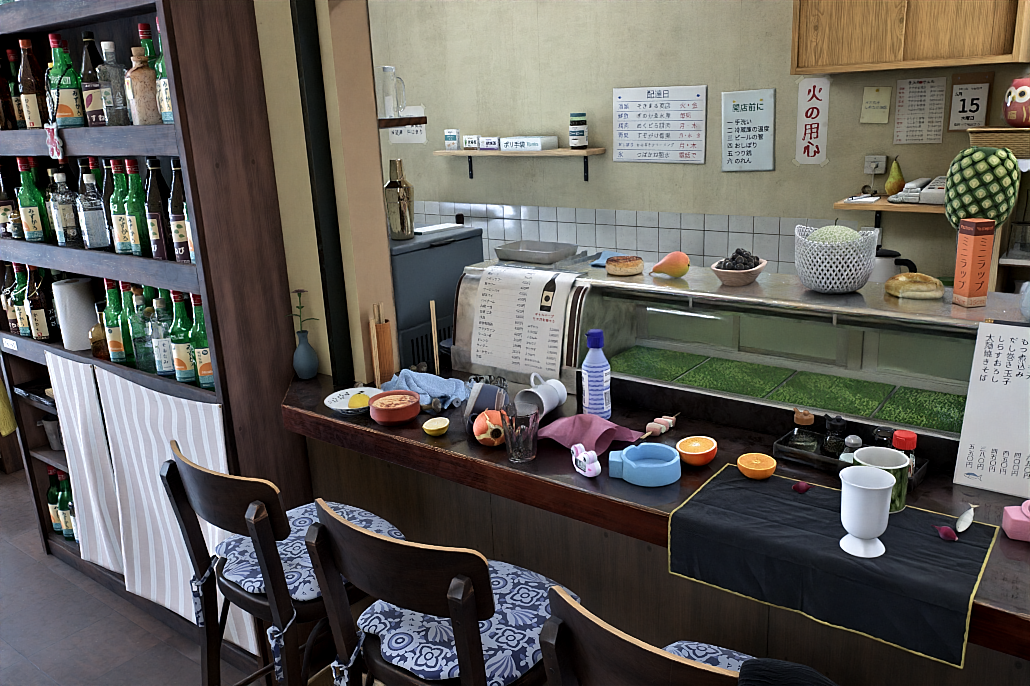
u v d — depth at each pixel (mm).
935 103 2727
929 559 1290
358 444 1961
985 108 2628
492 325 2218
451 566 1385
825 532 1382
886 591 1248
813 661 1608
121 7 2062
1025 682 1376
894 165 2766
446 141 3909
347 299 2211
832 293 1812
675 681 1095
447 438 1849
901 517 1419
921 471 1527
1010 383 1500
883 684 1531
